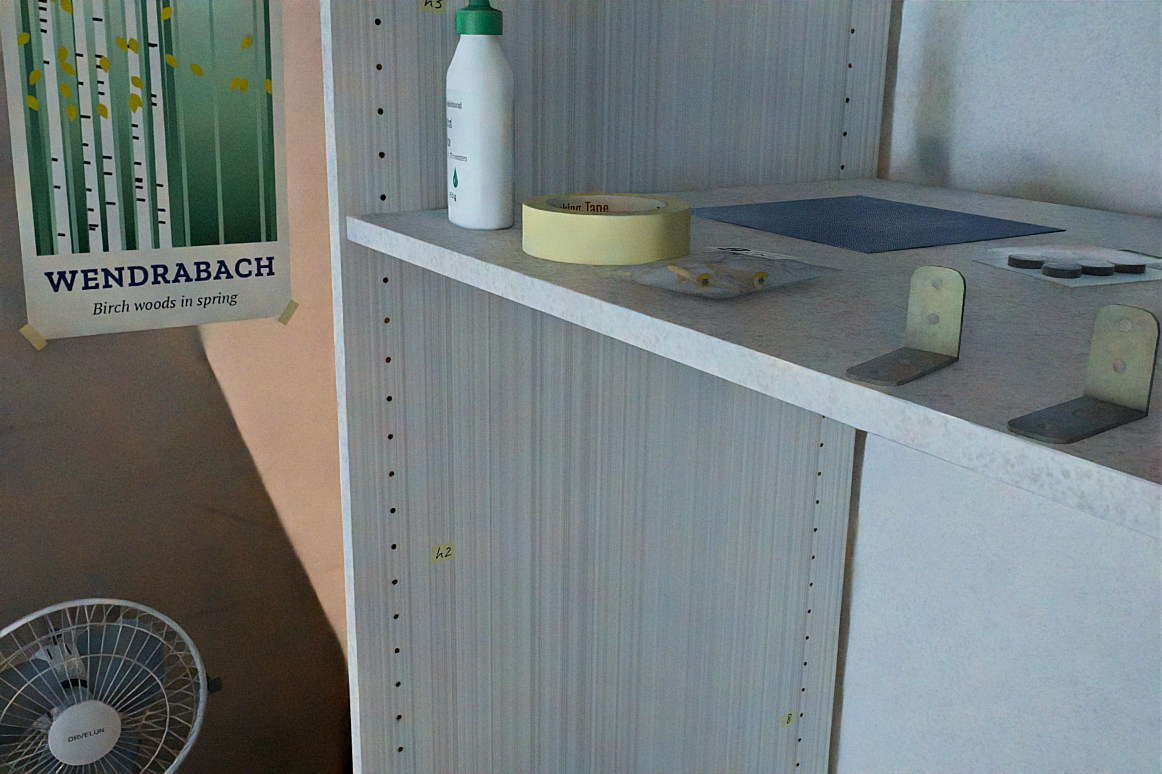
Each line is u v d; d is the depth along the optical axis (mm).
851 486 1324
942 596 1237
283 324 2077
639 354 1090
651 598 1172
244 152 1966
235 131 1949
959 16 1118
